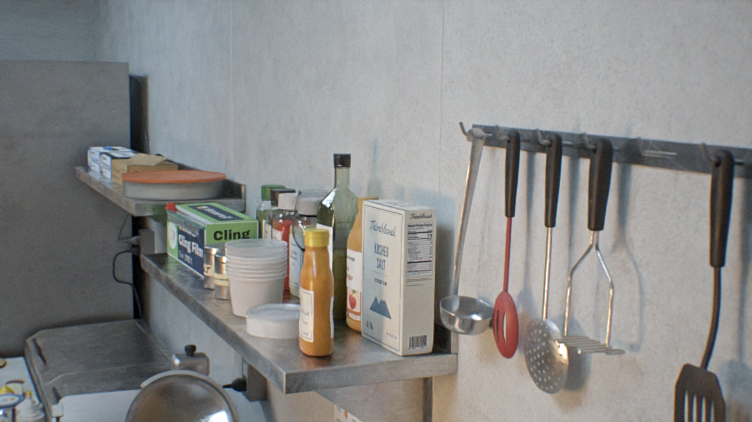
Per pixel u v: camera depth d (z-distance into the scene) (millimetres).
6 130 3573
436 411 1687
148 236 3765
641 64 1168
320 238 1571
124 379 3045
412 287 1576
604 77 1233
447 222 1624
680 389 1067
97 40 4835
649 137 1160
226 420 2358
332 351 1592
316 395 2222
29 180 3627
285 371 1495
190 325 3300
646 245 1173
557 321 1348
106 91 3699
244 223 2206
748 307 1030
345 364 1536
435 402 1690
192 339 3283
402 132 1765
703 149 1000
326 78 2089
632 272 1199
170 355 3295
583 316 1293
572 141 1292
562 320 1337
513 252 1443
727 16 1040
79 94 3661
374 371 1550
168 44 3430
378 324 1649
